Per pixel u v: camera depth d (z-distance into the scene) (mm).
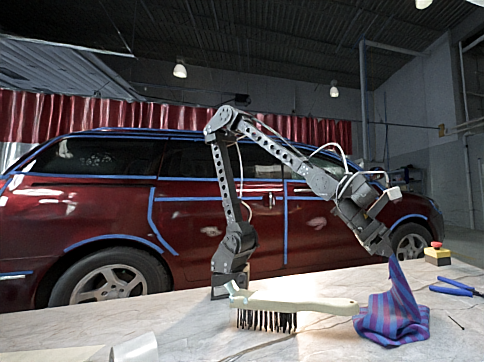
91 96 4032
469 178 5743
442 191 6640
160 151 1864
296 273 2031
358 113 10292
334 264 2152
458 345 405
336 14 5999
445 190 6535
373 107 10604
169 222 1703
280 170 2107
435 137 6930
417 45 7311
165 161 1834
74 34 6505
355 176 511
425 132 7344
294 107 9255
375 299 554
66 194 1546
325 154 2373
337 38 6934
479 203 5539
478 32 6798
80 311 551
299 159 583
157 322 497
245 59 7945
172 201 1728
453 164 6285
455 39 6418
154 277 1667
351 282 691
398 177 8187
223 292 603
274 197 2001
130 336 450
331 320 491
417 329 436
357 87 10233
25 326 492
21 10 5616
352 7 5685
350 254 2198
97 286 1628
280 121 5149
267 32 6424
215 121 679
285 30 6544
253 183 1967
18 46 4207
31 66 4834
